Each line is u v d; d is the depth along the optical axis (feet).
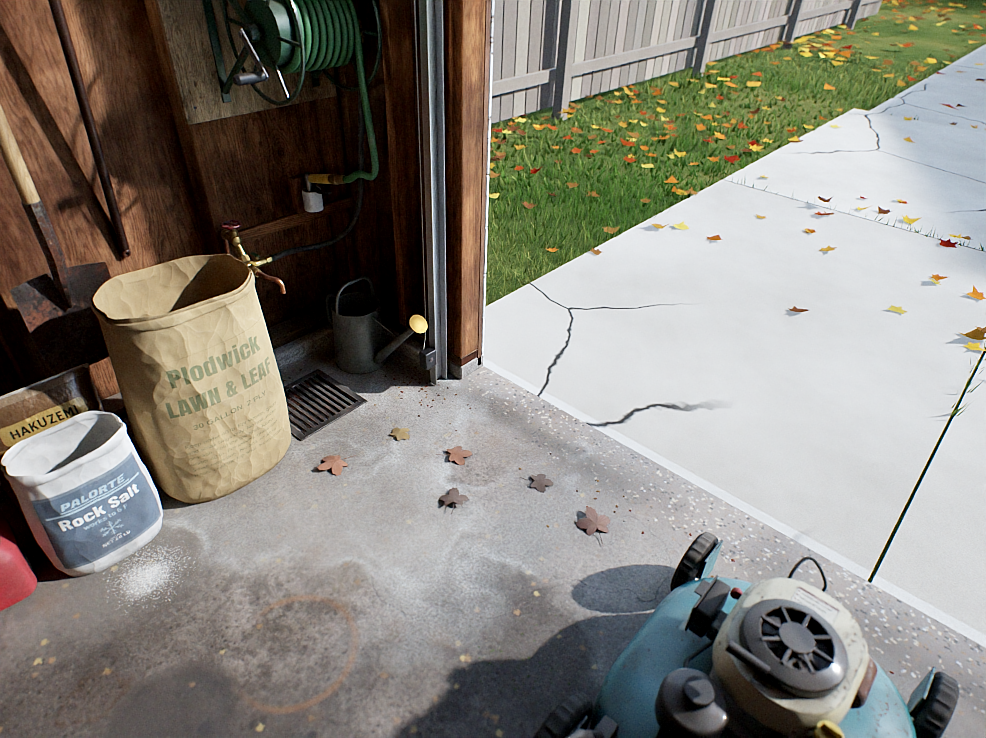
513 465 6.536
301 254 7.764
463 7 5.354
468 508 6.056
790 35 26.681
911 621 5.258
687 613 4.548
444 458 6.583
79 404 5.328
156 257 6.465
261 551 5.588
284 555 5.562
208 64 5.735
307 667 4.771
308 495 6.120
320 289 8.210
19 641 4.868
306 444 6.682
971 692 4.801
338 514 5.946
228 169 6.642
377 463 6.494
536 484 6.308
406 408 7.203
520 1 15.000
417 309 7.983
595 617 5.181
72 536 5.037
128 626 4.990
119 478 5.127
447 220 6.599
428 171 6.053
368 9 6.485
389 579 5.402
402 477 6.349
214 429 5.580
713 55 23.131
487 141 6.261
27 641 4.870
